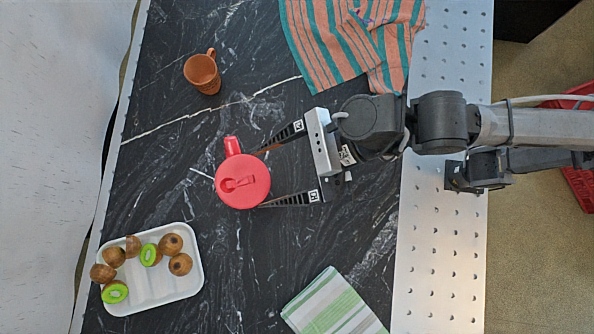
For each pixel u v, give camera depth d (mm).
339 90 924
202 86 840
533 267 1691
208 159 894
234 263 851
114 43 890
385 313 831
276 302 836
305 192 546
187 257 825
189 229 837
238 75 932
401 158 893
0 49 578
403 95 399
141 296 832
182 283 832
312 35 938
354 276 845
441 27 957
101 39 842
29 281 708
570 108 1809
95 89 830
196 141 902
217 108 917
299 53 940
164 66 937
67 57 726
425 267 851
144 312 833
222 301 836
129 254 792
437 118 417
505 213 1734
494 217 1731
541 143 443
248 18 960
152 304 810
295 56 938
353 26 927
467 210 874
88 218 853
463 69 936
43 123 693
